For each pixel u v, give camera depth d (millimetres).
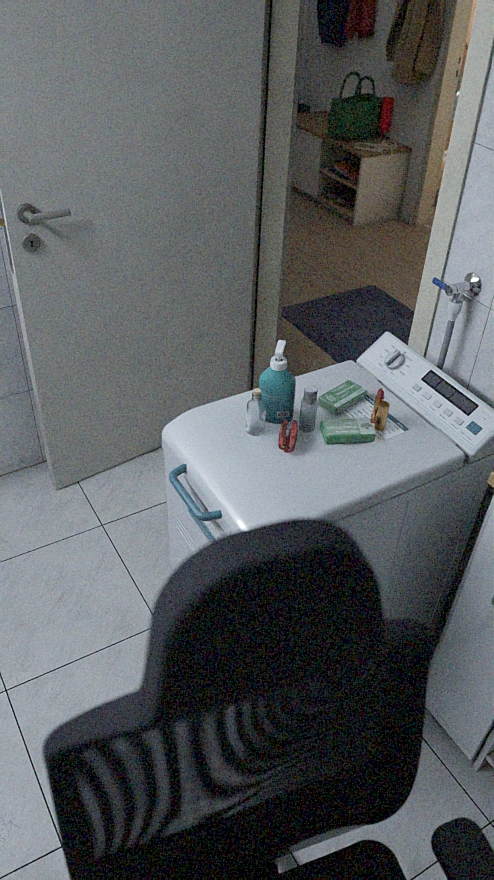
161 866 853
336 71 4664
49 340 2105
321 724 827
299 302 3605
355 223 4402
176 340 2418
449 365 1746
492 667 1521
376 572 1500
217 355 2581
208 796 816
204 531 1407
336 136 4309
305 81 4990
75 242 1979
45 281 1989
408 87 4146
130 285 2176
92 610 2076
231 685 620
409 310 3576
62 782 709
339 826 984
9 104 1664
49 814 1615
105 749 706
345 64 4565
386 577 1539
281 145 2259
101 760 716
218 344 2553
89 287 2089
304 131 4551
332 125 4293
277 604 593
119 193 1978
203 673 602
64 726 685
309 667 647
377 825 1624
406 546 1496
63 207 1898
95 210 1962
